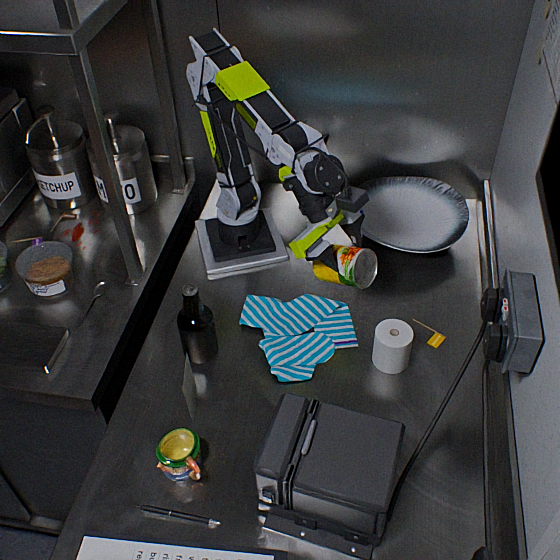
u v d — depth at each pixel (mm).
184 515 963
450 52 1296
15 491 1637
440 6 1236
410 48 1306
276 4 1293
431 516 960
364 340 1220
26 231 1500
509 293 937
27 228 1508
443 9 1239
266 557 918
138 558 924
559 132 557
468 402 1108
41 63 1495
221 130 1227
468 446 1045
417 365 1171
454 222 1386
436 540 933
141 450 1059
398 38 1296
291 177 1091
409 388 1134
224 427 1087
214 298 1316
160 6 1342
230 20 1335
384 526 900
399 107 1404
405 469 965
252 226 1372
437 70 1328
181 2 1327
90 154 1438
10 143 1496
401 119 1424
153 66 1370
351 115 1440
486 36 1261
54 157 1455
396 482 1003
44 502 1656
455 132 1421
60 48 983
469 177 1497
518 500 912
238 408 1115
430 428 995
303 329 1242
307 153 1064
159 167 1623
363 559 913
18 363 1204
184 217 1573
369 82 1375
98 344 1234
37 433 1379
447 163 1482
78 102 1553
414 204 1459
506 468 955
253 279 1354
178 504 987
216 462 1039
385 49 1317
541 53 1070
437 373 1157
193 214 1654
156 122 1552
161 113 1453
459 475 1008
